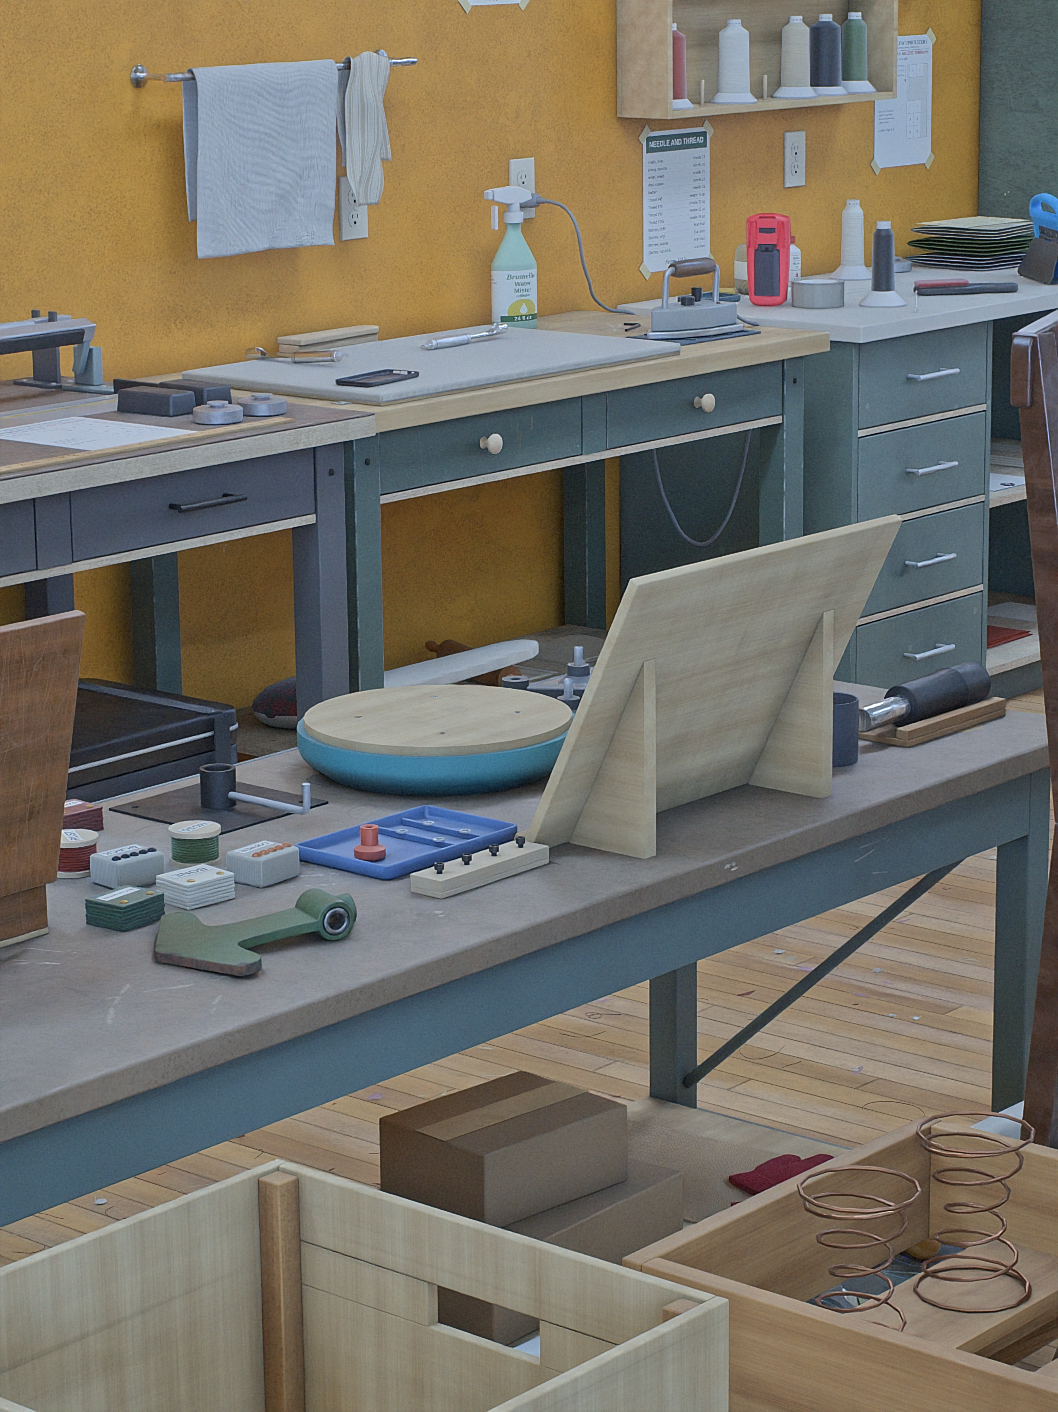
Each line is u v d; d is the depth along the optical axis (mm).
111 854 3391
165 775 5343
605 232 6878
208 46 5992
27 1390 2740
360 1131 4788
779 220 6829
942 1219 3312
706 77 7033
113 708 5447
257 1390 2946
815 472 6696
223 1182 2887
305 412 5354
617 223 6903
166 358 6023
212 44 5999
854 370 6596
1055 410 3302
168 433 5159
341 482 5352
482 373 5817
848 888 3720
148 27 5881
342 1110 4872
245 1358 2929
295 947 3189
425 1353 2850
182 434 5148
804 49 7122
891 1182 3263
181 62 5950
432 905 3315
